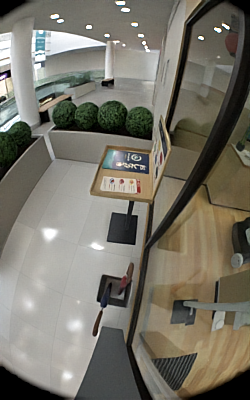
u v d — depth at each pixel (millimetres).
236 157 1281
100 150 2000
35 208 1600
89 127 1845
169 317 950
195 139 1523
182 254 1410
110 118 1647
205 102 1135
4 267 1023
